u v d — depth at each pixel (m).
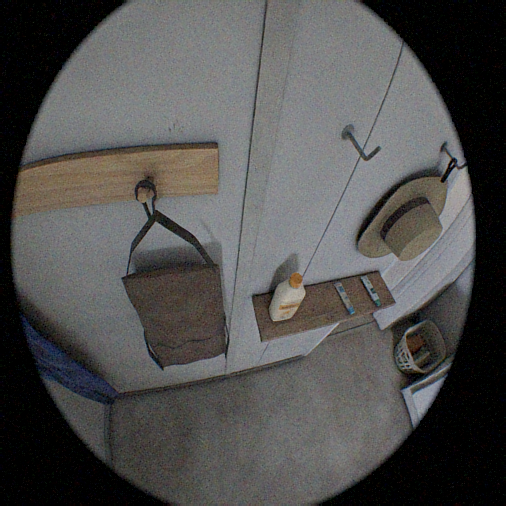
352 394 1.631
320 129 0.369
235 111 0.318
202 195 0.411
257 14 0.236
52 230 0.376
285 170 0.415
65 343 0.714
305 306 0.744
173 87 0.275
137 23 0.213
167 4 0.207
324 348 1.847
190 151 0.324
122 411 1.400
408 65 0.305
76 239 0.407
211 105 0.304
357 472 1.276
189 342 0.727
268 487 1.229
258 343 1.186
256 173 0.399
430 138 0.431
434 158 0.481
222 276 0.625
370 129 0.389
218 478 1.241
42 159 0.282
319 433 1.453
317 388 1.646
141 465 1.215
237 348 1.162
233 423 1.456
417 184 0.516
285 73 0.289
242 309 0.806
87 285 0.514
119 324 0.690
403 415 1.521
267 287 0.739
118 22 0.204
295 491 1.215
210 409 1.495
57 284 0.484
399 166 0.475
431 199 0.591
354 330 1.970
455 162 0.428
